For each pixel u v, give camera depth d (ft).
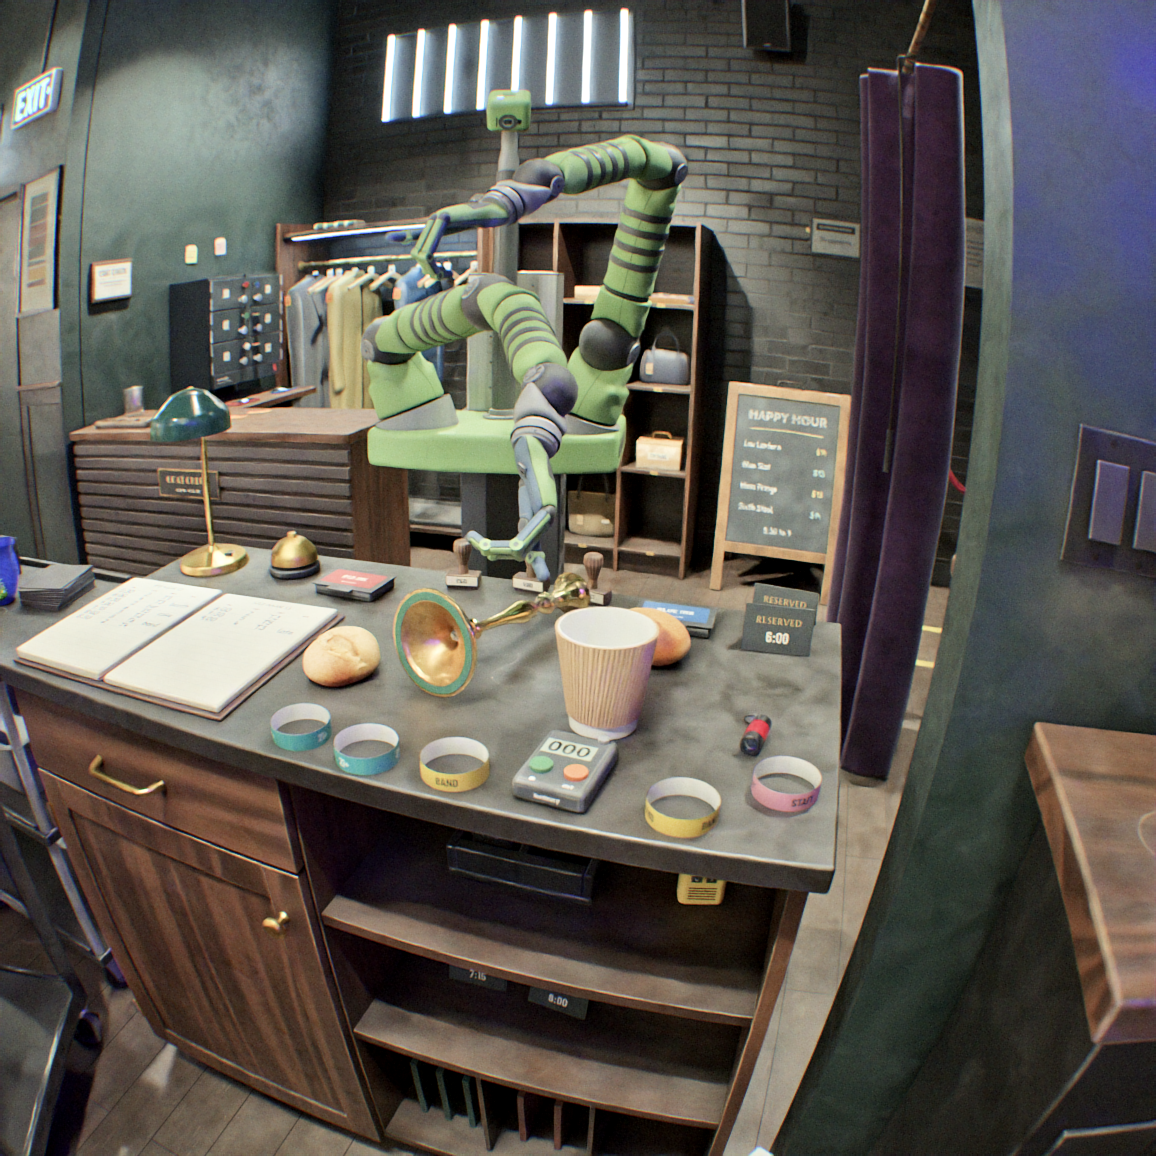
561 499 6.454
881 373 6.481
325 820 3.021
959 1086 2.108
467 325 4.611
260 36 9.969
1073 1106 1.348
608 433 5.385
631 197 4.584
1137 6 1.197
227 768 2.739
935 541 6.663
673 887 3.290
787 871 2.188
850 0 9.529
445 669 3.006
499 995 3.639
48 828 3.954
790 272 11.804
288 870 2.885
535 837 2.384
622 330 5.151
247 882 2.978
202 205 10.243
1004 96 1.527
